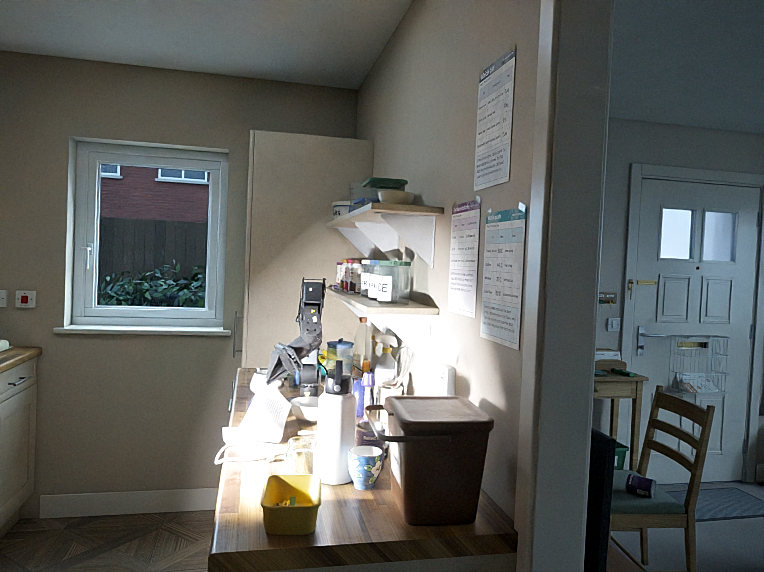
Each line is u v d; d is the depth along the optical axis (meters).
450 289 1.623
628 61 2.686
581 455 1.119
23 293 2.955
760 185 3.957
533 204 1.128
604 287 3.721
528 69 1.202
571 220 1.094
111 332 3.046
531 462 1.103
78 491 3.073
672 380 3.864
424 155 1.934
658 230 3.796
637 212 3.735
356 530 1.120
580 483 1.121
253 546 1.041
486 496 1.313
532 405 1.103
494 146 1.356
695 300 3.880
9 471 2.715
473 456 1.150
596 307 1.120
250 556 1.027
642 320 3.796
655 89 3.078
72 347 3.039
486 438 1.155
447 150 1.699
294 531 1.087
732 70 2.744
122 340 3.092
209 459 3.216
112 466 3.106
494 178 1.349
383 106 2.608
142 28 2.545
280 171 2.693
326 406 1.340
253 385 2.154
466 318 1.499
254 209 2.674
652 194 3.775
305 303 1.866
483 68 1.446
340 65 2.916
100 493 3.086
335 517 1.173
